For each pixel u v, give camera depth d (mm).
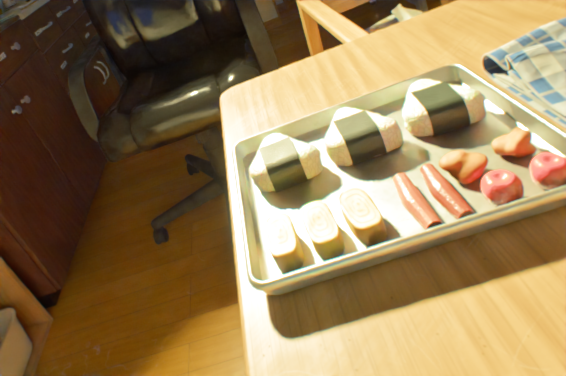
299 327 307
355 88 555
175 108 1142
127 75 1604
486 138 387
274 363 292
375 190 385
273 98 618
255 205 430
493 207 324
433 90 425
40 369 1251
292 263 342
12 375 1193
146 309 1288
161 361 1120
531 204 294
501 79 448
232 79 1142
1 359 1172
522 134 341
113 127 1190
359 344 281
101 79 2435
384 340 277
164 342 1166
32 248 1361
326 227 345
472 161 346
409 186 354
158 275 1390
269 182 426
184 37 1529
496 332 256
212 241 1427
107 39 1504
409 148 415
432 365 255
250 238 375
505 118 397
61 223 1558
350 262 311
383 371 262
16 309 1361
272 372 288
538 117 356
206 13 1475
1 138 1419
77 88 1285
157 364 1117
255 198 440
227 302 1197
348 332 291
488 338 255
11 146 1453
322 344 291
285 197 424
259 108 609
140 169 2027
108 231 1703
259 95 643
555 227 297
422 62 545
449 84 430
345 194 369
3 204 1312
